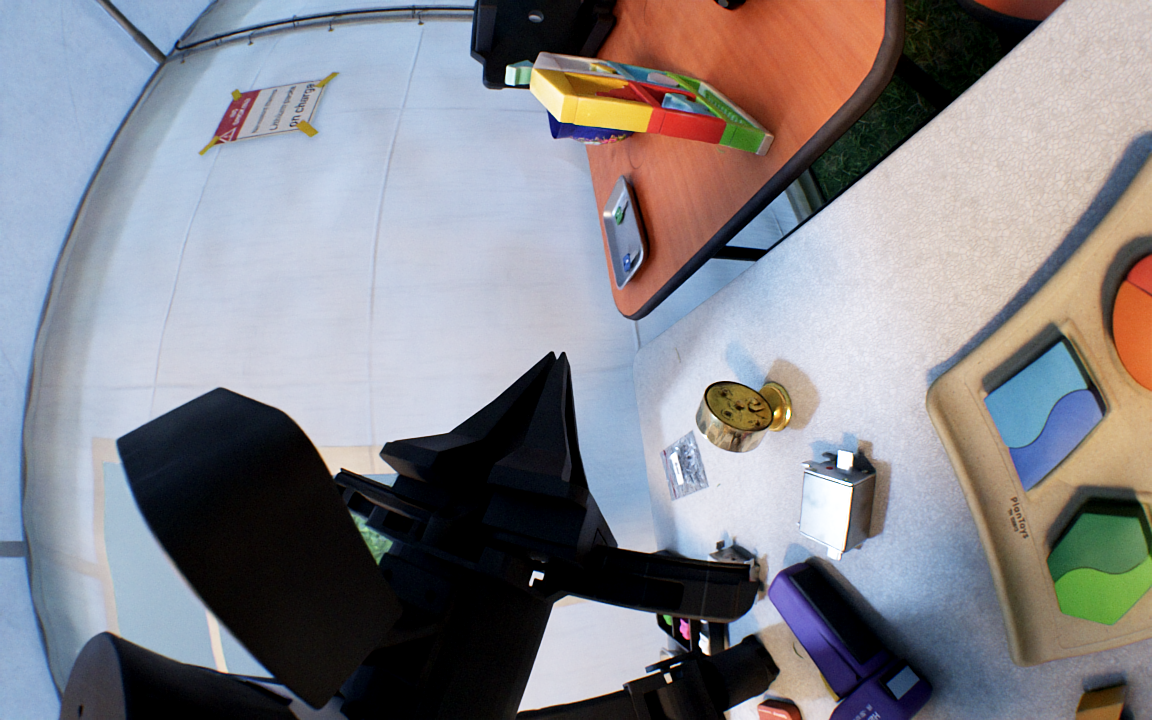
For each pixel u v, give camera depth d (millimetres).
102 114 456
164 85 587
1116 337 51
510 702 75
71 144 376
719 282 787
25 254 290
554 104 237
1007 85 88
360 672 65
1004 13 156
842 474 206
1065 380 74
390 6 812
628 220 570
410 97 750
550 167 772
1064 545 62
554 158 783
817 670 209
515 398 149
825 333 243
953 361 148
